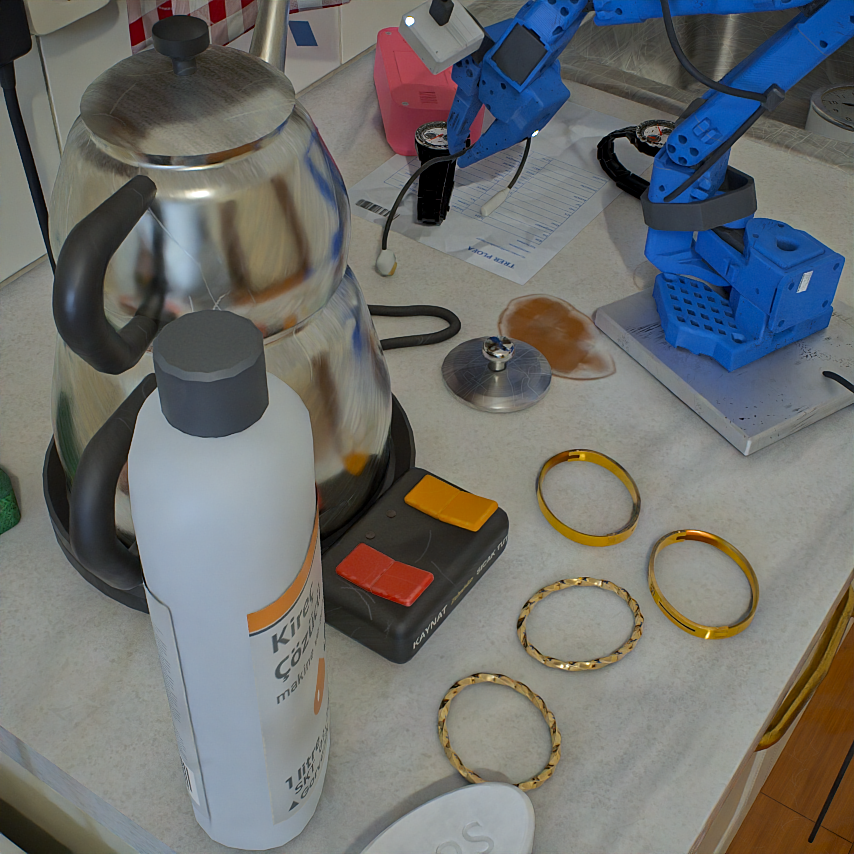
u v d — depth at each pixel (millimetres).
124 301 546
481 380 781
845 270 886
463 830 544
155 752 598
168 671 478
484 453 747
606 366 806
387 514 660
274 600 448
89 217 486
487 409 770
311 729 527
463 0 1181
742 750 605
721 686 631
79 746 599
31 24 740
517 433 760
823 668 764
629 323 814
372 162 975
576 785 589
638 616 656
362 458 637
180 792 583
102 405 590
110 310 554
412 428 762
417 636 620
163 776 589
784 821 1568
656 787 590
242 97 533
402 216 923
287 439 429
